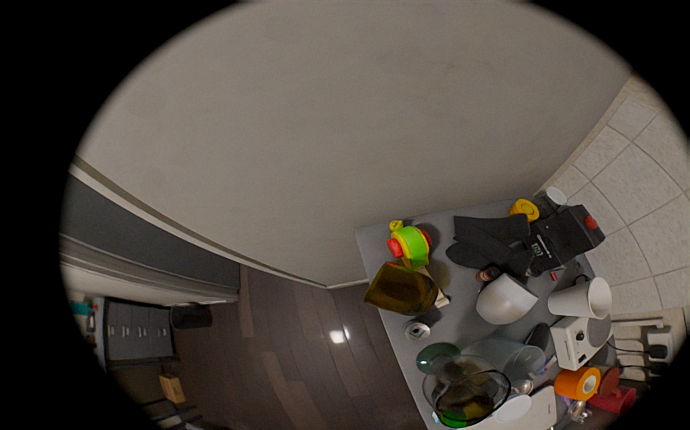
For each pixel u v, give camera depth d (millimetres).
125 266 253
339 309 1020
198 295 670
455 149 214
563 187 307
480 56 71
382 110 138
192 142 91
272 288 1084
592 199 233
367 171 228
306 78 84
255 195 205
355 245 478
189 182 132
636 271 135
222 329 875
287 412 548
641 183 102
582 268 268
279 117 115
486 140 201
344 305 1034
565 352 156
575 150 226
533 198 381
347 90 107
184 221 183
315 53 61
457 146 209
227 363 718
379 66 86
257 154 146
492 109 144
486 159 245
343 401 655
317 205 272
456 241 321
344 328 954
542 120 155
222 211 206
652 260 98
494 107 140
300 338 905
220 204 191
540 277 271
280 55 53
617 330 150
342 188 249
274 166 172
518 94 115
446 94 124
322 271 659
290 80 81
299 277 715
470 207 362
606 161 161
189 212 174
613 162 146
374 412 605
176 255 575
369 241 325
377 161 213
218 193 172
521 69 77
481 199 386
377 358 845
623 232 168
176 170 107
